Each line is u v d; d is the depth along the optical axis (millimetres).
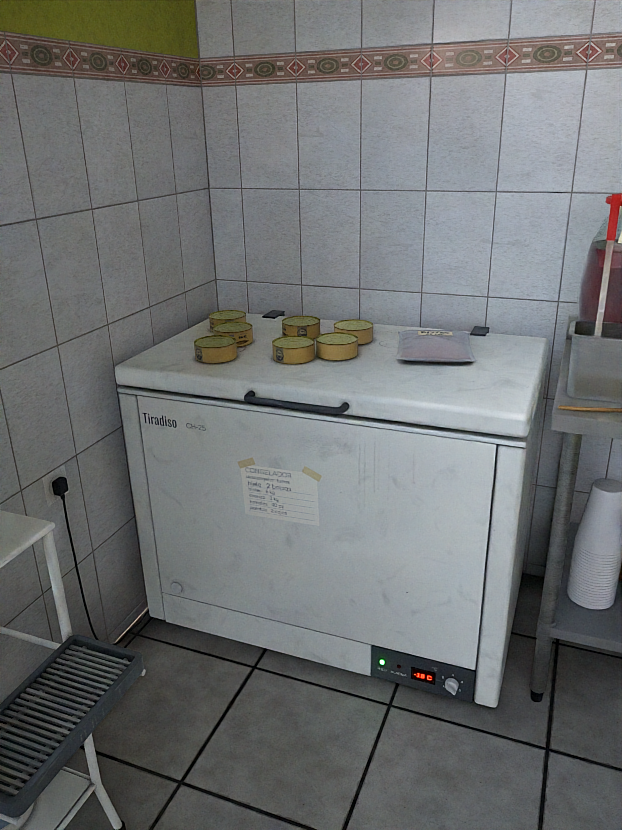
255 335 2029
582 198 1864
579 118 1798
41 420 1669
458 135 1919
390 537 1684
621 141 1782
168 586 2039
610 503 1685
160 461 1868
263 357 1836
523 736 1734
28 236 1556
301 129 2074
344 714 1811
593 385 1548
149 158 1938
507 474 1509
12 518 1218
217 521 1872
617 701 1831
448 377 1663
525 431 1454
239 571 1911
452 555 1637
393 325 2096
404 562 1696
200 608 2023
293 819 1540
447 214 2009
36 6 1500
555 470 2177
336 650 1887
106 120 1751
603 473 2124
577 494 2180
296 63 2009
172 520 1933
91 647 1271
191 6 2041
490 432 1483
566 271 1947
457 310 2103
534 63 1789
